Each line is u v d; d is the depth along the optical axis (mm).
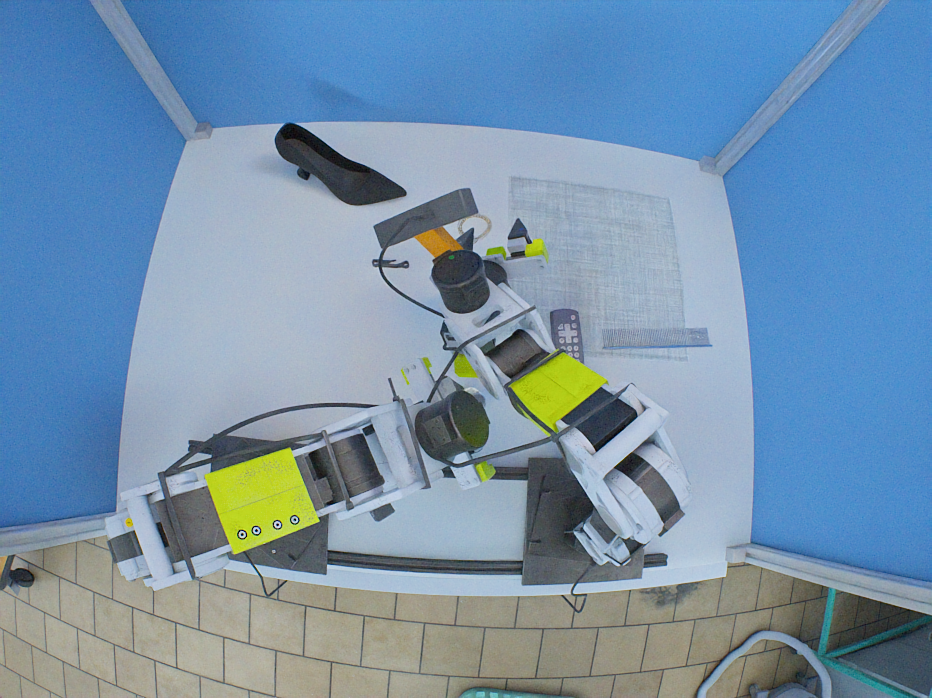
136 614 1266
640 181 835
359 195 762
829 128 516
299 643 1298
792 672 1302
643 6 510
